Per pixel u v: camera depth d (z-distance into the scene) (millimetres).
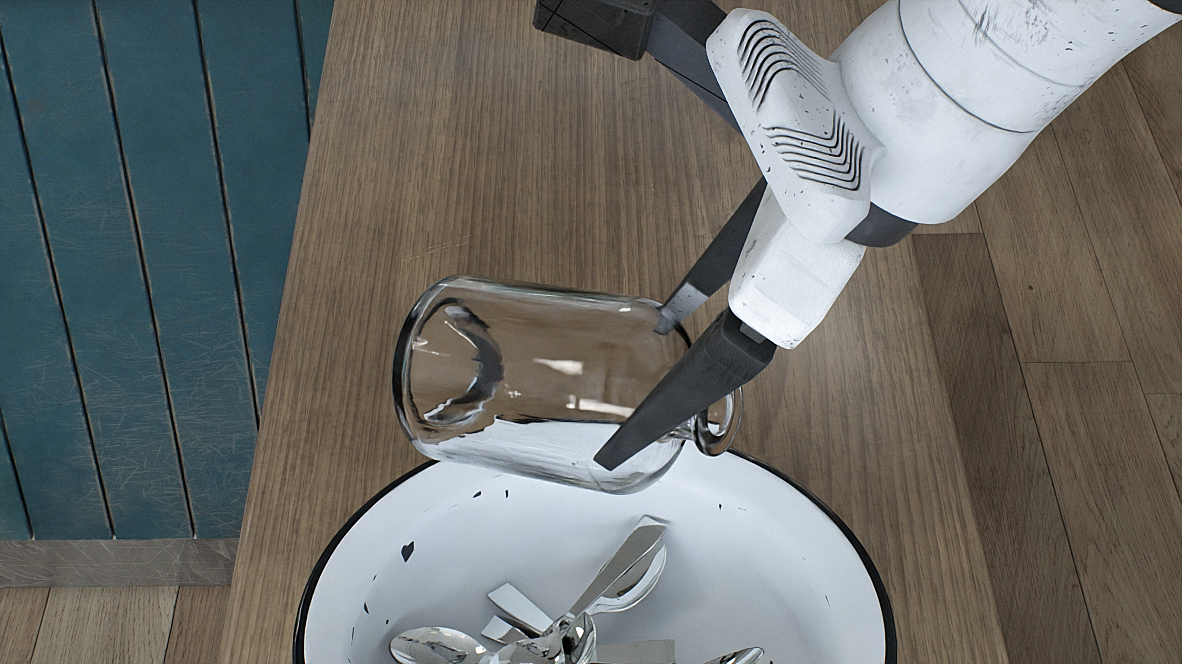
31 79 1939
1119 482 2585
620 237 1255
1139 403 2705
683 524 1009
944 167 682
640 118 1360
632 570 1007
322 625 913
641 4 696
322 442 1107
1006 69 650
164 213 2045
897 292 1210
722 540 1000
